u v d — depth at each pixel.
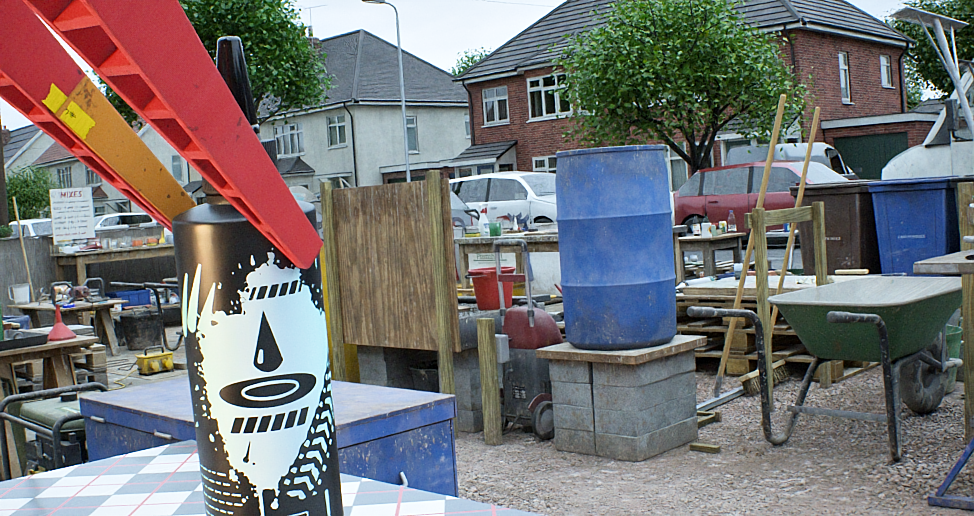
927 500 3.320
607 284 4.199
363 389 2.919
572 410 4.382
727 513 3.411
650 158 4.226
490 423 4.633
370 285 5.180
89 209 10.513
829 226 7.997
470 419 4.927
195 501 0.849
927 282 4.492
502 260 10.233
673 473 3.956
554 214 19.513
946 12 40.593
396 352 5.383
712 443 4.369
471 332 4.858
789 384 5.470
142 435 2.824
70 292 8.605
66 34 0.229
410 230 4.936
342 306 5.353
